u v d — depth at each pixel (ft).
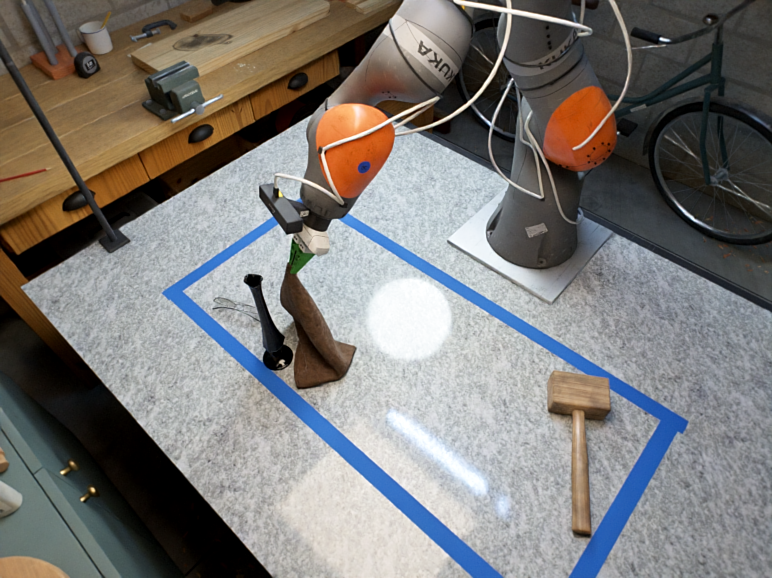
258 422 3.603
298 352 3.924
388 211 4.917
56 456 3.961
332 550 3.093
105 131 5.121
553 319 4.125
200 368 3.874
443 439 3.515
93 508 3.682
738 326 4.068
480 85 10.552
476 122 10.106
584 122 3.305
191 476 3.374
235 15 6.406
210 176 5.260
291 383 3.789
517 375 3.815
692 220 8.186
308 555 3.077
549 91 3.204
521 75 3.180
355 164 2.844
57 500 3.183
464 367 3.860
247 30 6.158
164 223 4.841
